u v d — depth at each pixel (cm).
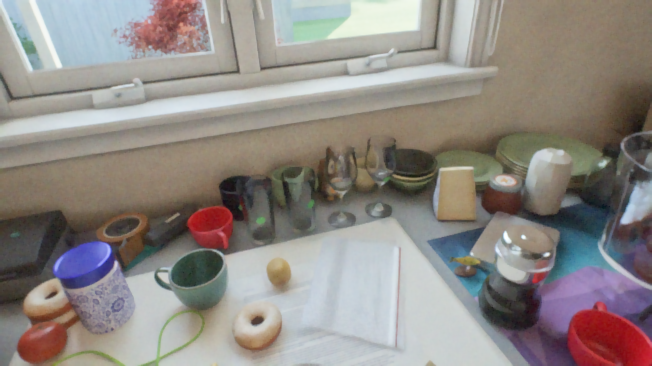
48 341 56.7
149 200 93.2
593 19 104.1
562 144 107.8
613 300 64.9
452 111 106.1
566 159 79.2
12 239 73.5
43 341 56.3
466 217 86.1
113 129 78.3
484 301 62.4
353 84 91.6
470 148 115.0
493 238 76.9
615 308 63.4
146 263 79.7
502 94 108.2
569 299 65.5
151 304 67.7
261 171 98.2
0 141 73.2
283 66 97.0
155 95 89.3
